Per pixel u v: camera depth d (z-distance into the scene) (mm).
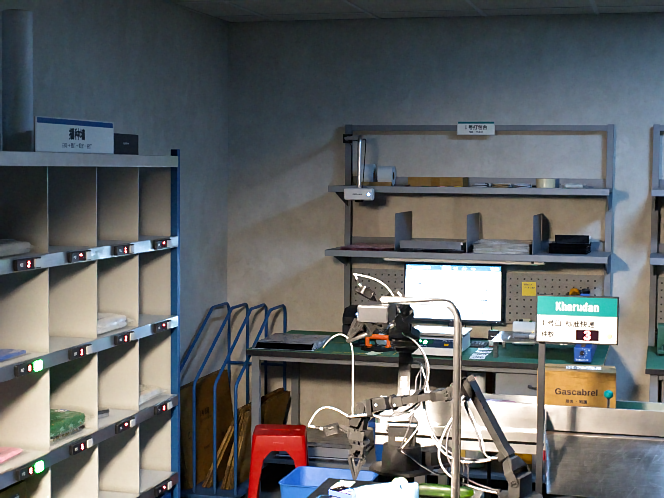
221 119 7043
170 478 5205
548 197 6683
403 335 3994
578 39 6592
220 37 6994
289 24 7015
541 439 4124
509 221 6747
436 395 3464
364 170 6793
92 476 4572
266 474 6755
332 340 6667
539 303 4080
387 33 6867
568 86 6621
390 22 6859
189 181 6591
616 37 6539
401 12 6592
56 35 5111
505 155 6732
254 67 7085
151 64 6066
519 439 4397
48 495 4208
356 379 7029
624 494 4080
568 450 4286
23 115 4278
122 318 4809
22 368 3943
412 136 6863
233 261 7186
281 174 7078
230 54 7119
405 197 6893
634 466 4180
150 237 5120
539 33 6645
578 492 4116
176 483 5272
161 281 5276
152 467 5337
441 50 6792
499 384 6044
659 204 6530
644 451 4233
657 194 6123
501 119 6727
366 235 6966
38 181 4150
